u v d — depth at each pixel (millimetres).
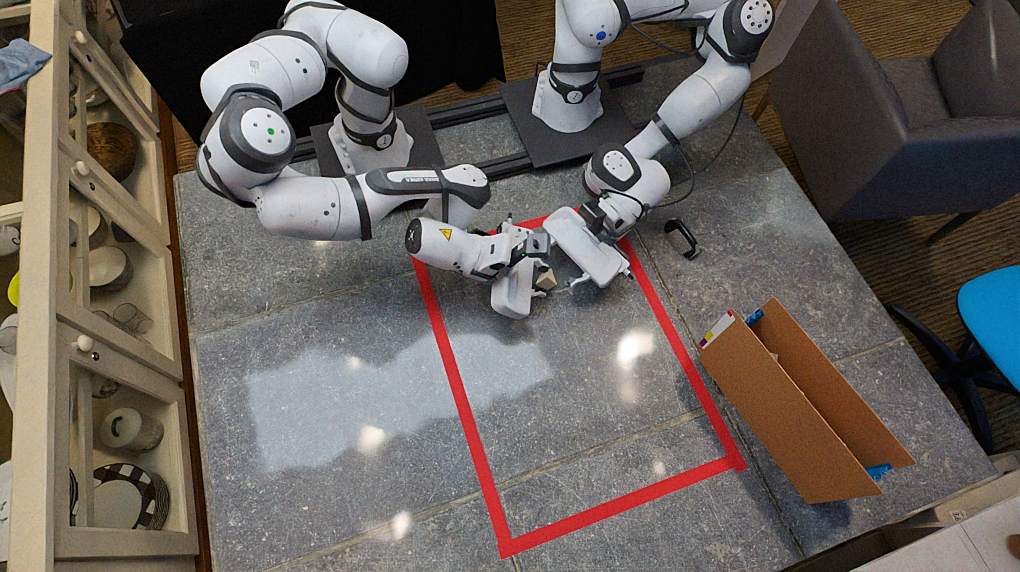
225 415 1069
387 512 1005
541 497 1028
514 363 1143
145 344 1633
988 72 1859
